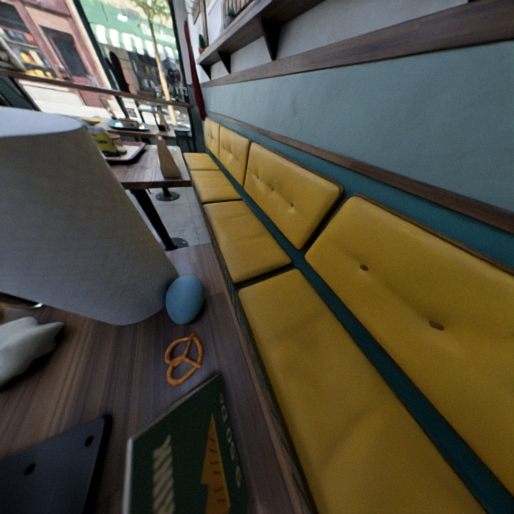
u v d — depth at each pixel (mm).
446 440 353
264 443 143
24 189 73
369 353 487
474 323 252
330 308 567
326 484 281
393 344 367
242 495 114
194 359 182
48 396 145
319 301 569
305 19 479
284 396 361
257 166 814
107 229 113
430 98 294
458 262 254
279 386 373
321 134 529
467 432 279
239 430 147
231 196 1136
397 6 303
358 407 367
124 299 157
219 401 145
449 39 258
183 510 68
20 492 106
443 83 277
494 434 251
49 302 119
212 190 1168
